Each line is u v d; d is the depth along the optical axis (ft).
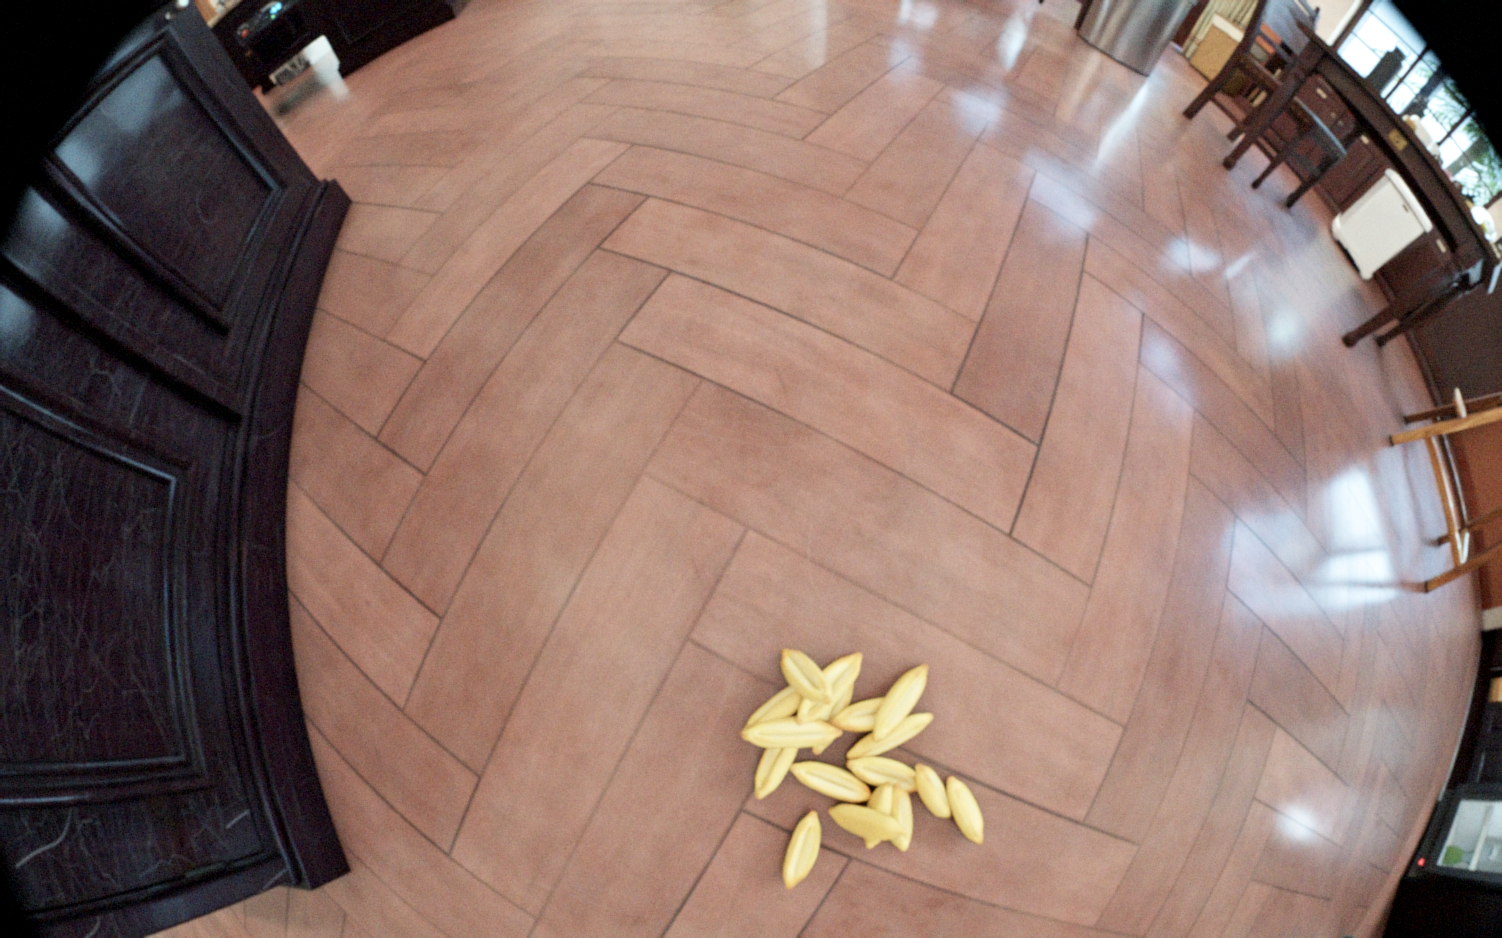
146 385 0.650
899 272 1.785
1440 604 1.652
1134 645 1.519
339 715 1.377
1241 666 1.507
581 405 1.630
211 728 0.859
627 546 1.540
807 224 1.825
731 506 1.573
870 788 1.416
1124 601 1.550
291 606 1.446
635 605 1.505
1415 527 1.786
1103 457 1.658
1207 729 1.454
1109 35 2.639
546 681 1.450
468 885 1.286
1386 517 1.753
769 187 1.874
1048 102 2.301
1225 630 1.538
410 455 1.583
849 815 1.295
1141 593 1.557
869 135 2.003
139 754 0.475
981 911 1.325
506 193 1.875
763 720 1.368
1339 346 2.083
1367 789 1.327
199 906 0.428
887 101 2.108
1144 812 1.391
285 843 0.984
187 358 0.869
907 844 1.348
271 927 1.078
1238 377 1.817
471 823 1.338
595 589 1.511
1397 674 1.498
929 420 1.653
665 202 1.842
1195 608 1.552
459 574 1.504
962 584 1.546
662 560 1.534
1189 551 1.599
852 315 1.730
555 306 1.716
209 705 0.883
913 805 1.406
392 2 2.032
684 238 1.793
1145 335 1.807
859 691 1.474
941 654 1.501
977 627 1.520
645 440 1.609
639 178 1.881
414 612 1.472
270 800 1.008
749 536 1.556
